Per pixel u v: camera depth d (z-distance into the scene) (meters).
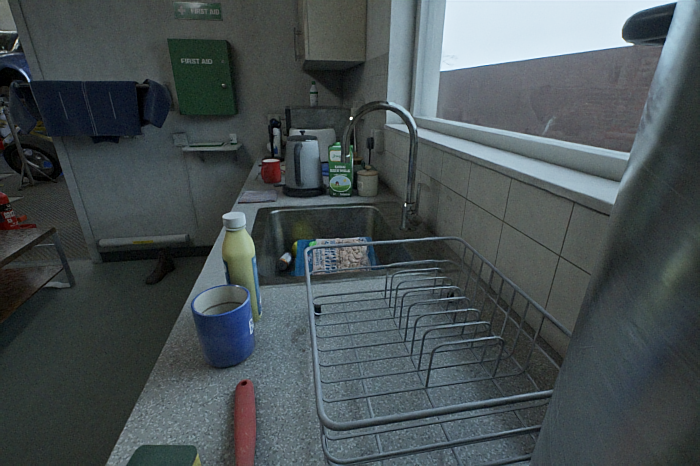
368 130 1.749
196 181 2.596
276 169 1.470
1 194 3.030
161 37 2.207
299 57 2.054
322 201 1.253
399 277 0.743
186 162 2.530
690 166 0.083
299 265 0.960
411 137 0.895
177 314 2.080
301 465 0.366
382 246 1.097
